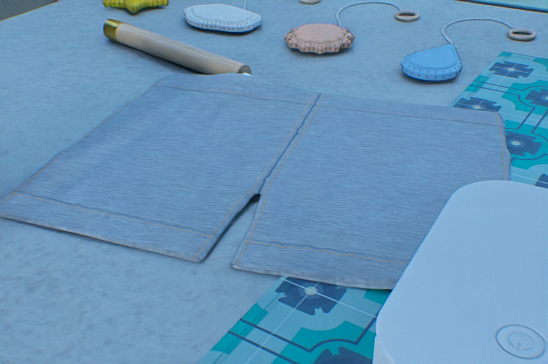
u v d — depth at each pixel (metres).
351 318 0.381
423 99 0.617
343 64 0.689
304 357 0.357
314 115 0.584
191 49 0.672
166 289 0.406
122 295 0.403
